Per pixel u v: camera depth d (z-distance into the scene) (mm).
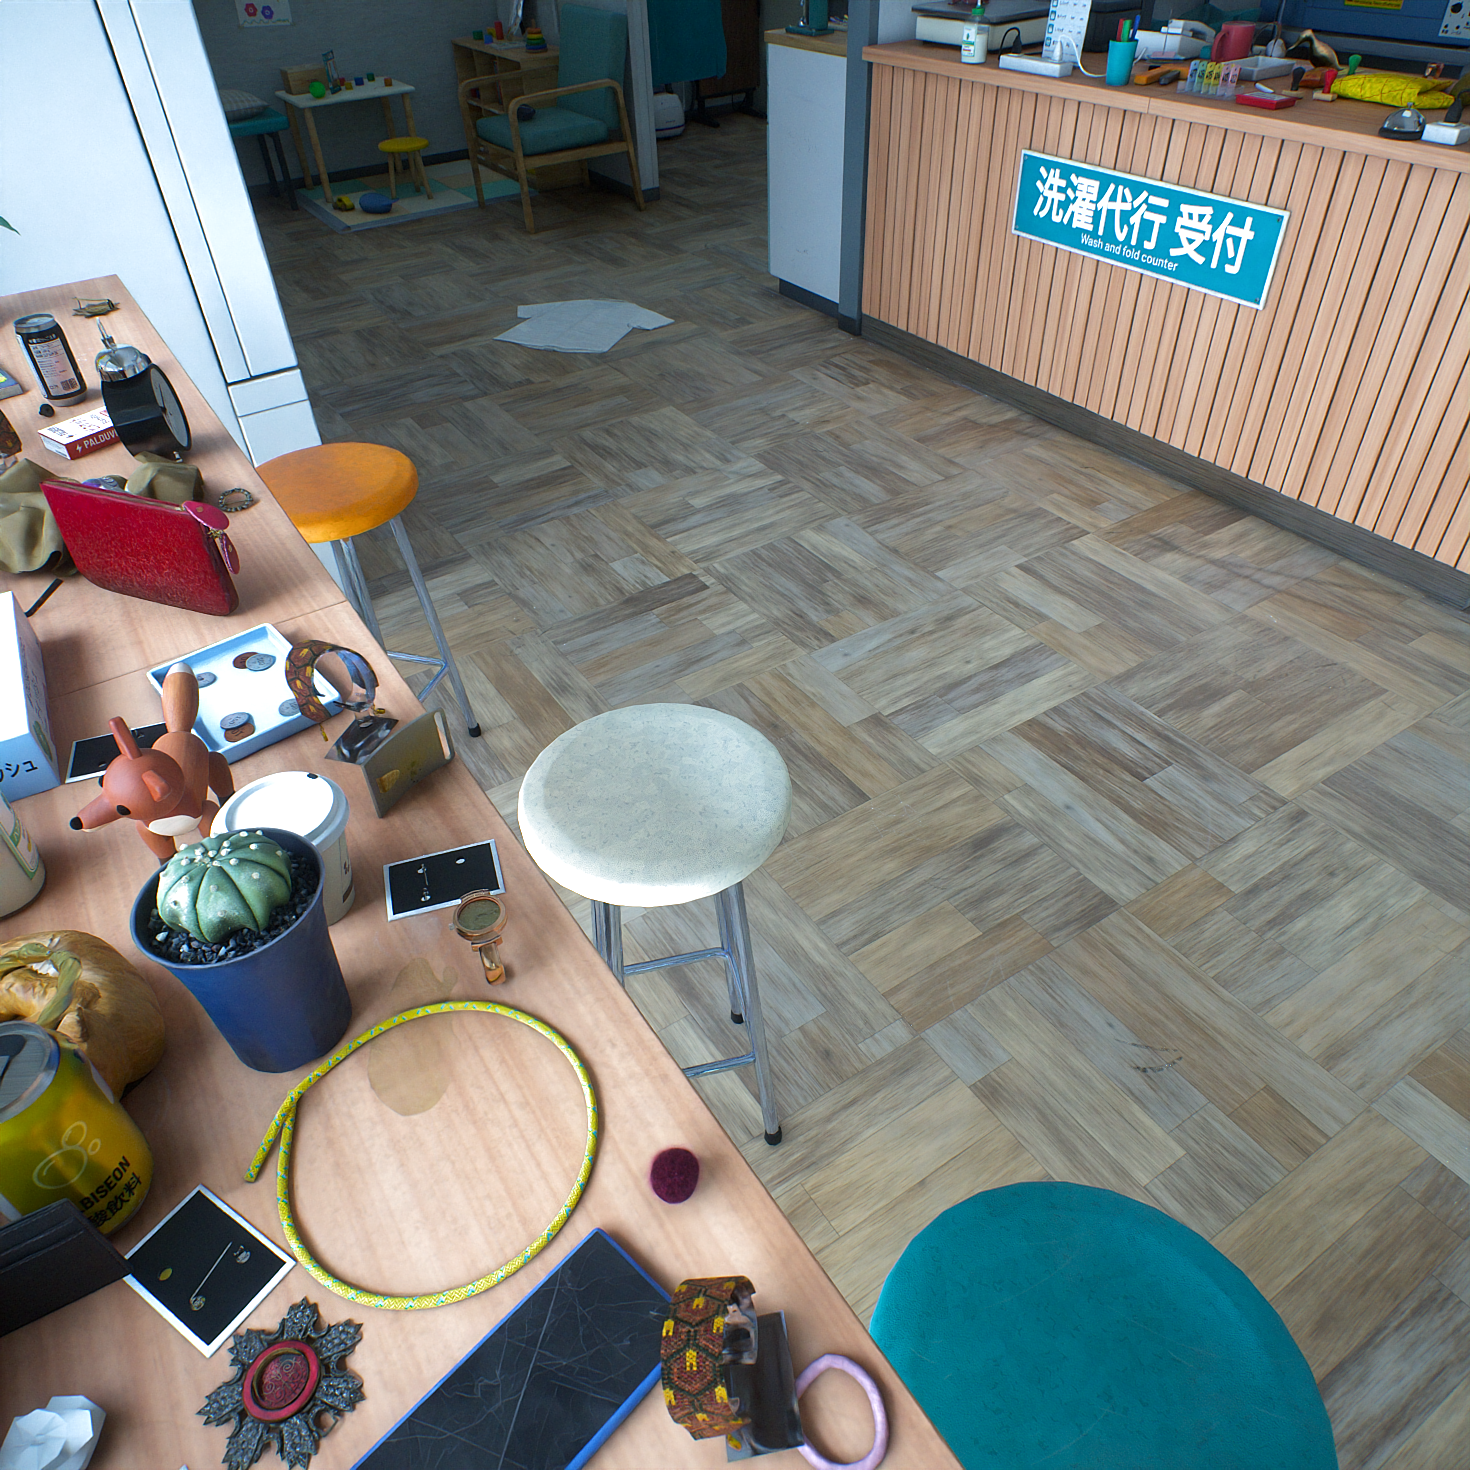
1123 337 2965
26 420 1375
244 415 2231
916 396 3505
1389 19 3569
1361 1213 1441
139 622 1005
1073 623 2502
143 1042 618
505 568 2786
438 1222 560
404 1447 473
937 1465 469
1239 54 2785
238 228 2042
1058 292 3096
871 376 3643
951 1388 734
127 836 788
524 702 2355
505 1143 592
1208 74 2564
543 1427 477
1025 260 3153
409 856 761
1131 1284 781
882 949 1806
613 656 2473
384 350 4003
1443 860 1908
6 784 811
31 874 733
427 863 753
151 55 1837
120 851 776
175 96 1884
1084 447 3182
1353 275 2396
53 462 1277
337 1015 636
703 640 2507
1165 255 2755
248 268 2087
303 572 1063
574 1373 493
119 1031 609
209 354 2130
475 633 2565
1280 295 2557
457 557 2838
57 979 621
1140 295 2874
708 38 5373
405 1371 506
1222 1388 728
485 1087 619
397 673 928
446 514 3020
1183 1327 757
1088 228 2918
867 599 2611
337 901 708
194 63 1874
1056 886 1896
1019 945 1801
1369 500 2560
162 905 556
